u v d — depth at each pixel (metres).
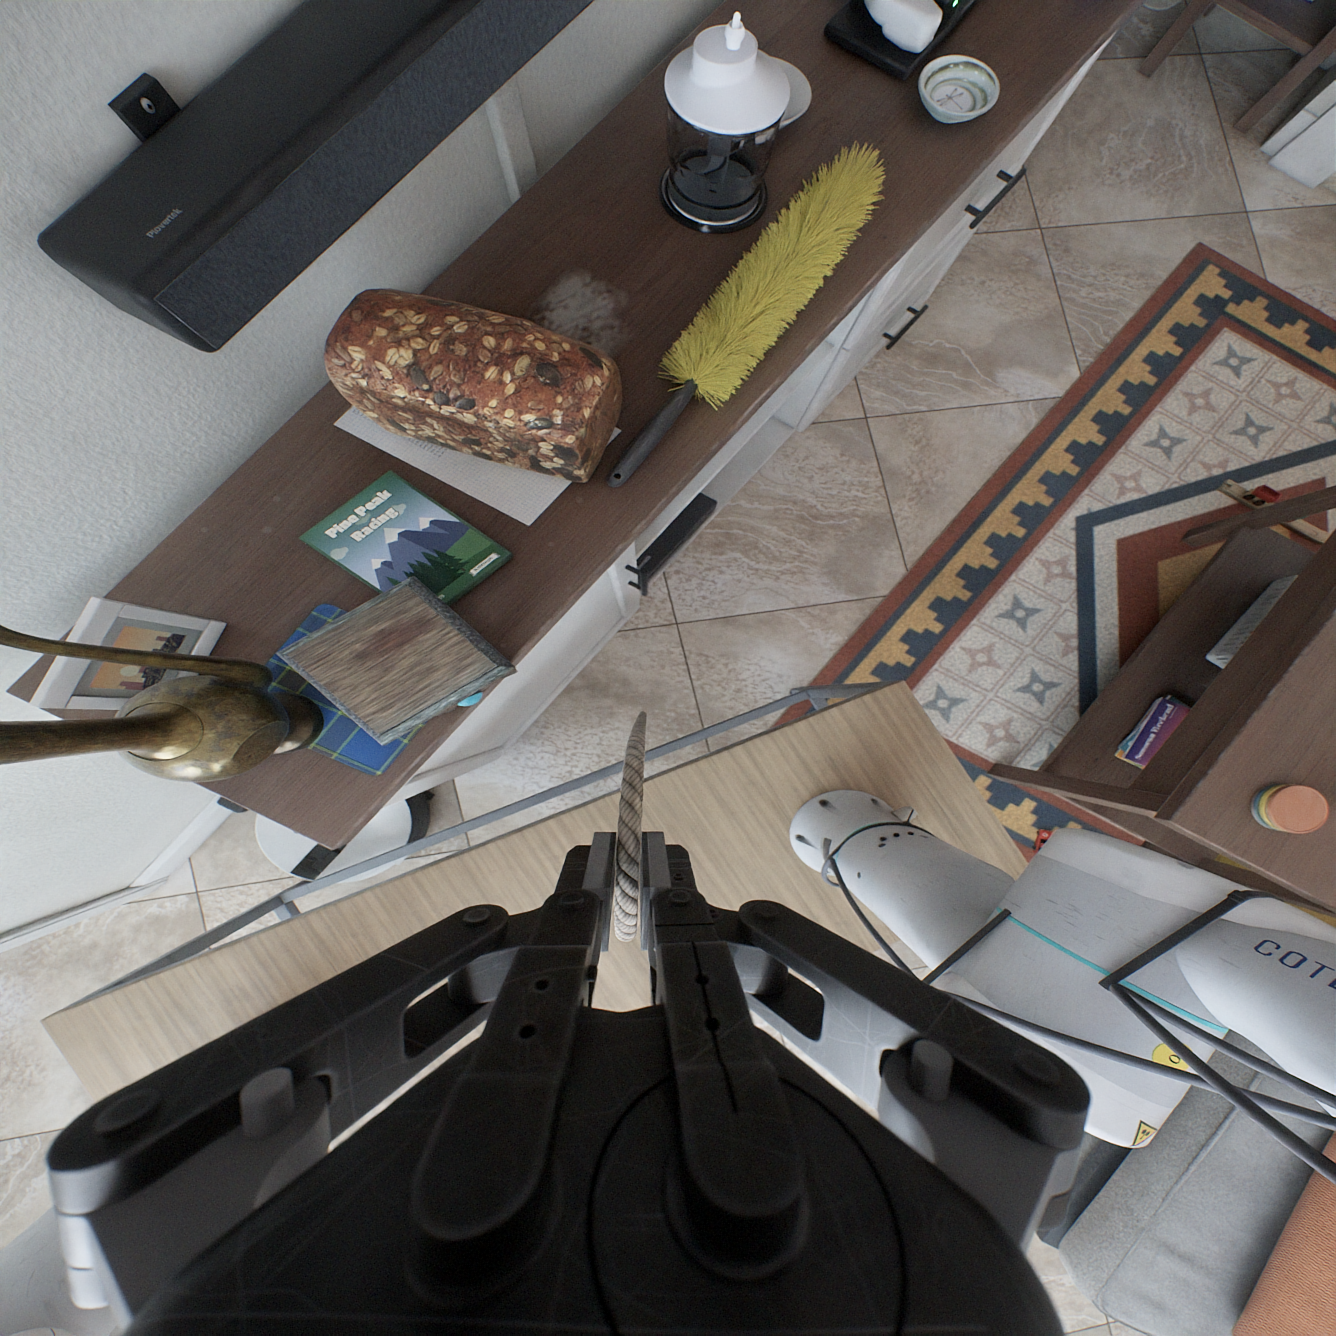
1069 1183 0.062
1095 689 1.233
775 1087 0.056
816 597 1.203
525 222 0.541
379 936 0.636
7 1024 1.051
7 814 0.651
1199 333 1.293
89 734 0.314
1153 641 1.110
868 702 0.690
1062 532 1.245
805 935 0.095
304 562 0.511
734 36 0.418
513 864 0.650
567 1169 0.053
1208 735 0.836
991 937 0.329
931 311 1.253
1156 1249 0.746
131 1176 0.053
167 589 0.501
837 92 0.571
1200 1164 0.766
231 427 0.523
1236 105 1.334
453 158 0.506
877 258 0.565
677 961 0.081
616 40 0.550
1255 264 1.318
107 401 0.428
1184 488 1.272
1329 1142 0.742
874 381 1.235
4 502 0.422
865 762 0.686
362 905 0.636
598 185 0.548
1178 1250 0.748
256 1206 0.053
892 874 0.450
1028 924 0.312
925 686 1.206
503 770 1.138
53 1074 1.052
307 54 0.342
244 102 0.337
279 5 0.347
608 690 1.161
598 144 0.550
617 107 0.553
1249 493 1.253
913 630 1.209
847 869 0.525
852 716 0.687
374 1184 0.051
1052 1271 1.172
